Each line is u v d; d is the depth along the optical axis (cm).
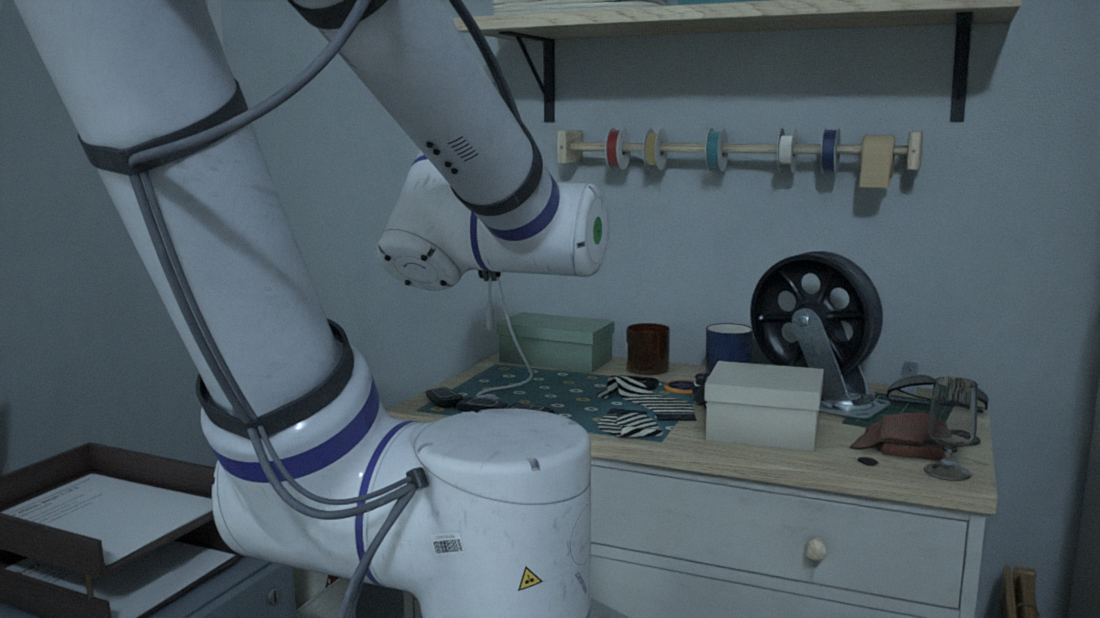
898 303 155.9
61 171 169.2
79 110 61.7
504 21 150.1
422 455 78.4
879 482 115.6
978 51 143.7
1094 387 145.7
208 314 70.9
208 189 65.7
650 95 166.8
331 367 79.9
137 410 190.0
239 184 67.5
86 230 175.3
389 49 66.0
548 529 76.7
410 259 100.4
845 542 120.2
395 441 83.4
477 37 79.0
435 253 98.5
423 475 77.6
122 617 119.4
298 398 76.5
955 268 151.2
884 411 141.9
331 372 78.6
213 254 68.1
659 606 133.3
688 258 169.7
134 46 59.1
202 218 66.5
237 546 88.2
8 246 160.4
